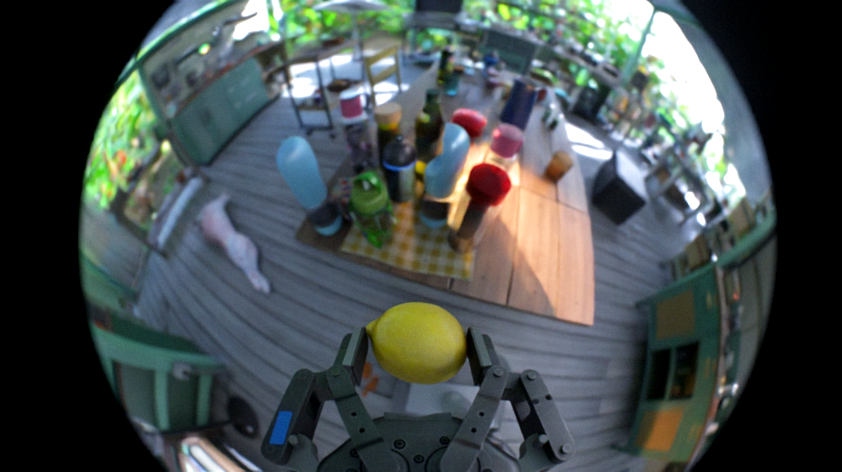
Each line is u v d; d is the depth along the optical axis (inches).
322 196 15.00
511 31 69.06
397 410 25.78
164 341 19.24
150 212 51.76
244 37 42.49
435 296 46.13
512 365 39.93
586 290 18.20
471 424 2.61
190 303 36.41
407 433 2.62
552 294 17.88
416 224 20.09
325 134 68.60
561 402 35.25
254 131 71.18
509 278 18.36
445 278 18.01
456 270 18.35
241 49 47.63
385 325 5.01
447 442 2.45
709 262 25.85
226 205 52.50
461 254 19.05
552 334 43.22
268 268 45.23
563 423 2.40
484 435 2.39
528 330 43.61
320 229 17.64
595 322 44.54
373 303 44.40
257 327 38.38
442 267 18.39
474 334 5.13
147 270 35.16
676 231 66.21
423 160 19.27
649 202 71.35
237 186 56.26
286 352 37.12
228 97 53.26
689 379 17.57
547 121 32.23
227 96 52.39
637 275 51.80
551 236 20.71
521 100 24.53
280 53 70.18
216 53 36.61
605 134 94.52
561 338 42.75
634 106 78.55
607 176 58.15
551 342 42.33
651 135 77.90
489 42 78.50
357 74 96.99
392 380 37.44
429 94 13.61
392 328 4.85
